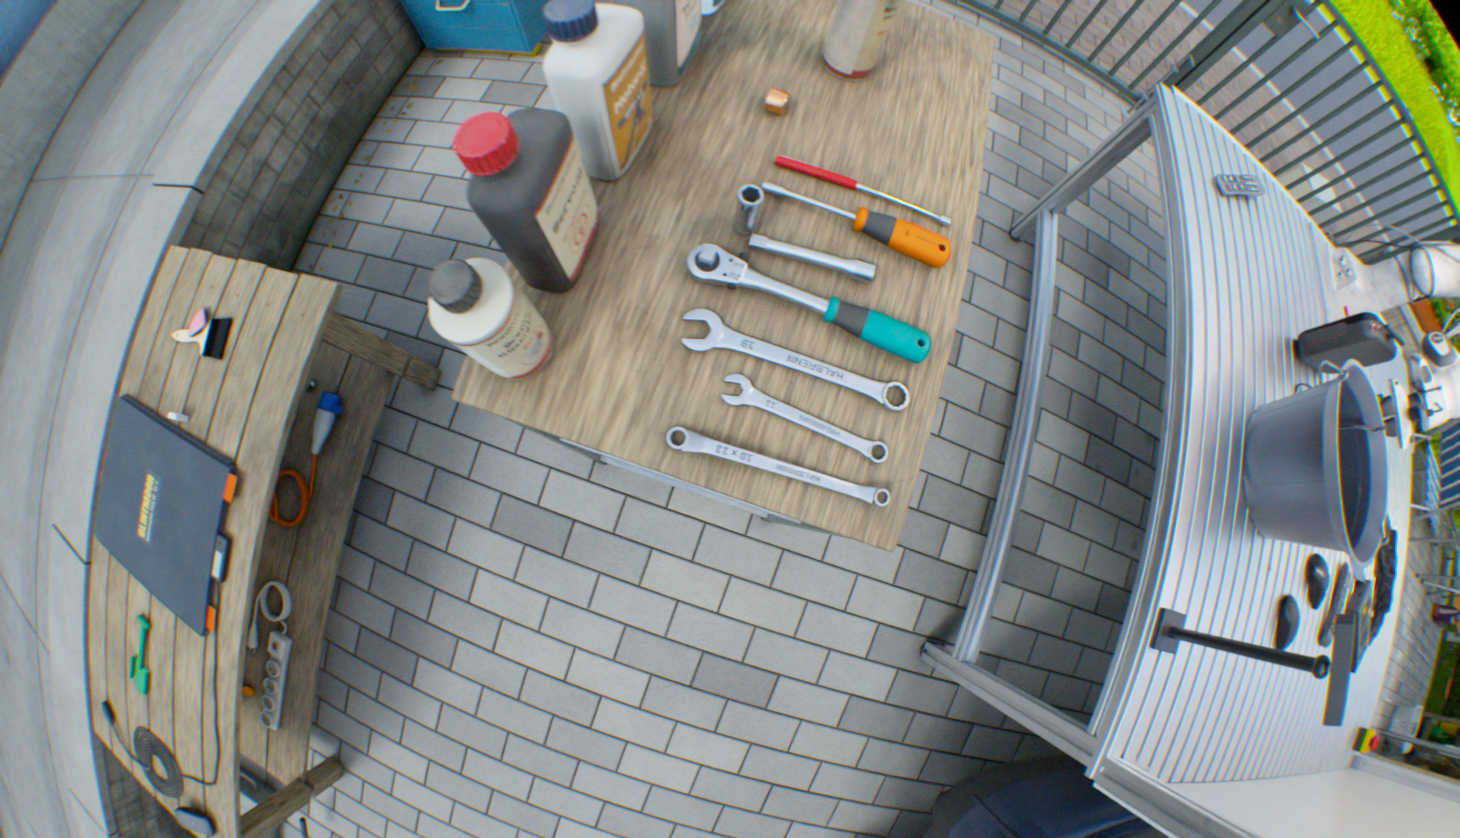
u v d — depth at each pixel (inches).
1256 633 22.80
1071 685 52.98
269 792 50.80
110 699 30.86
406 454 54.52
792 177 21.25
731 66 21.59
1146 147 56.86
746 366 20.83
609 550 53.82
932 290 21.02
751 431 20.71
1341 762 21.82
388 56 51.93
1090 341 55.02
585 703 53.03
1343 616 10.23
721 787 52.57
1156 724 22.60
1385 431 14.99
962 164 21.36
